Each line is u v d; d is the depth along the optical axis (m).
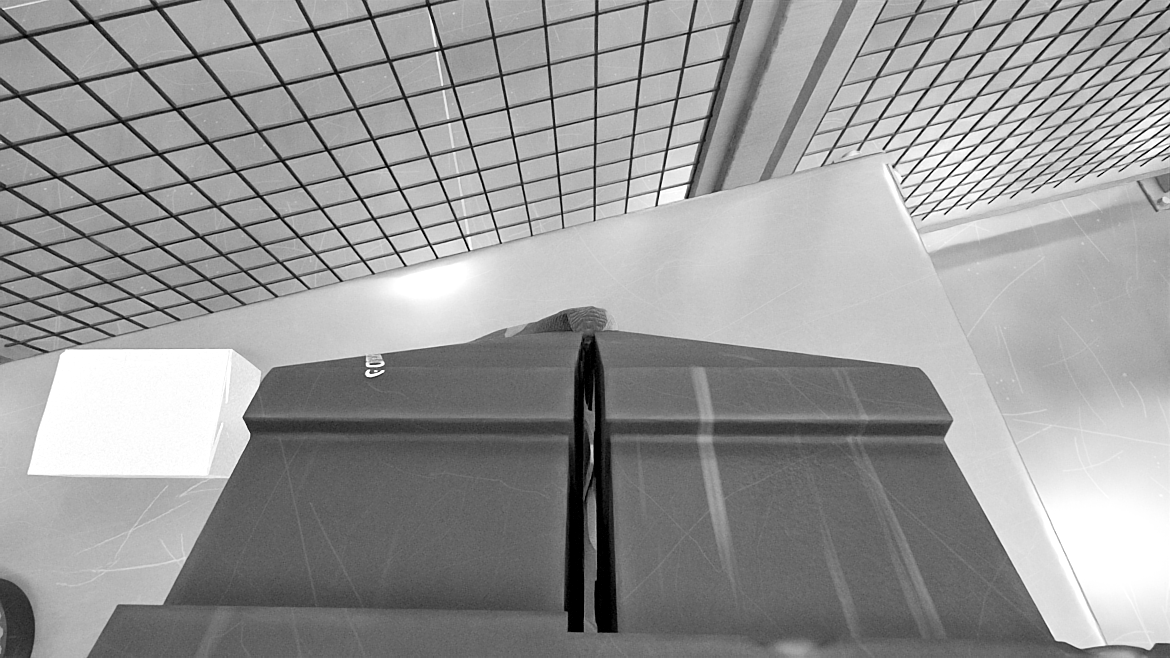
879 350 0.422
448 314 0.444
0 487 0.416
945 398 0.409
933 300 0.432
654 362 0.052
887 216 0.456
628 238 0.459
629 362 0.053
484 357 0.059
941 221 1.283
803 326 0.430
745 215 0.461
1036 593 0.367
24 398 0.436
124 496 0.410
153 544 0.399
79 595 0.390
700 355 0.060
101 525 0.404
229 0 0.473
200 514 0.404
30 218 0.638
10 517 0.409
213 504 0.406
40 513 0.409
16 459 0.422
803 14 0.594
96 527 0.404
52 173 0.589
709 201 0.466
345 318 0.447
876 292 0.436
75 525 0.405
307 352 0.439
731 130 0.777
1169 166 1.303
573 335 0.110
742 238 0.455
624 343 0.083
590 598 0.241
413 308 0.447
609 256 0.454
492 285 0.451
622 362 0.053
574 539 0.053
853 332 0.427
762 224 0.458
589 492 0.211
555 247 0.459
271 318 0.449
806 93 0.756
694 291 0.442
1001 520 0.382
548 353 0.064
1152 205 1.421
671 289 0.443
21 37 0.459
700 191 0.905
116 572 0.394
